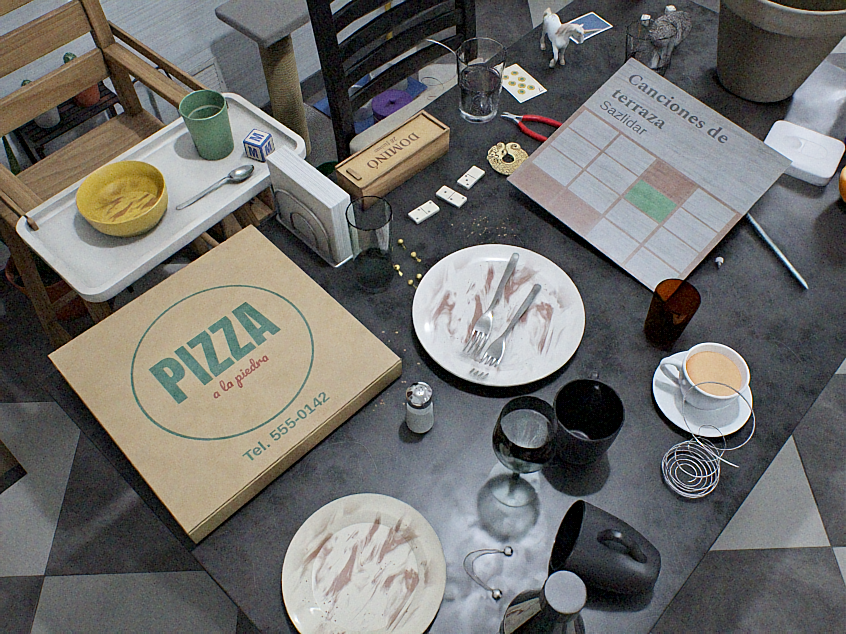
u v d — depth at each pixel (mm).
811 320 1064
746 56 1256
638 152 1175
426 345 1014
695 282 1105
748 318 1067
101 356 987
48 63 1762
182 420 932
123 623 1545
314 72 2459
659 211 1134
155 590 1583
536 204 1198
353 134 1722
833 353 1032
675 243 1113
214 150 1178
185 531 856
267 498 919
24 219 1105
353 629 825
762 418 976
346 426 974
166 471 893
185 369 975
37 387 1870
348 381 962
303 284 1053
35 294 1655
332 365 976
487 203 1200
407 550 876
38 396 1855
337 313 1024
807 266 1121
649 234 1122
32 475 1735
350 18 1546
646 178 1157
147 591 1582
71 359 985
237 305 1033
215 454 905
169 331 1009
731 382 937
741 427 969
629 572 799
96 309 1321
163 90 1315
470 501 914
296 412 937
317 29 1509
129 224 1062
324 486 927
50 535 1653
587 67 1398
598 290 1098
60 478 1730
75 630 1538
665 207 1136
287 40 1958
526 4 2801
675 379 974
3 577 1602
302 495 921
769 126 1300
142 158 1202
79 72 1387
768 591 1571
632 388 1003
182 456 904
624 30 1463
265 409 940
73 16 1318
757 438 960
